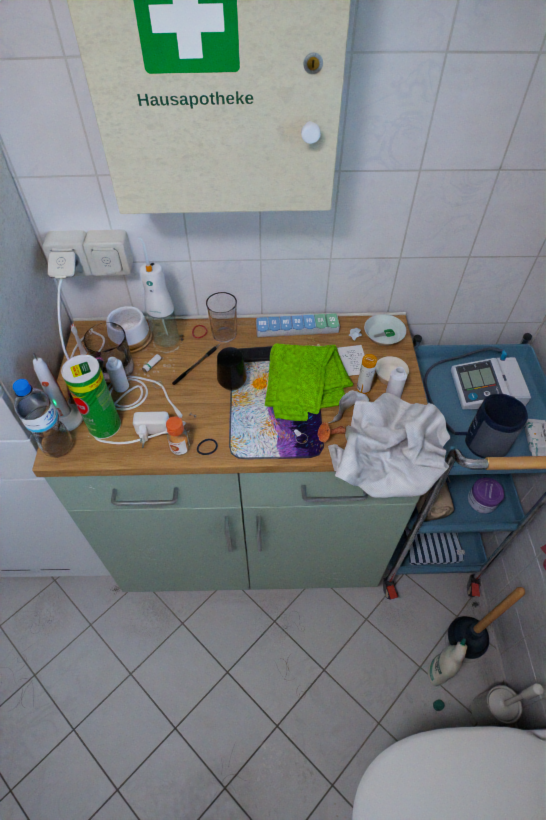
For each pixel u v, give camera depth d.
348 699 1.549
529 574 1.424
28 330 1.058
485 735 1.106
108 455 1.054
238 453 1.052
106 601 1.721
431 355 1.356
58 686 1.571
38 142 0.949
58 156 0.971
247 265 1.178
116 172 0.842
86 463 1.043
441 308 1.291
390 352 1.215
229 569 1.505
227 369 1.077
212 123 0.785
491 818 1.017
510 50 0.846
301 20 0.682
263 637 1.654
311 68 0.727
